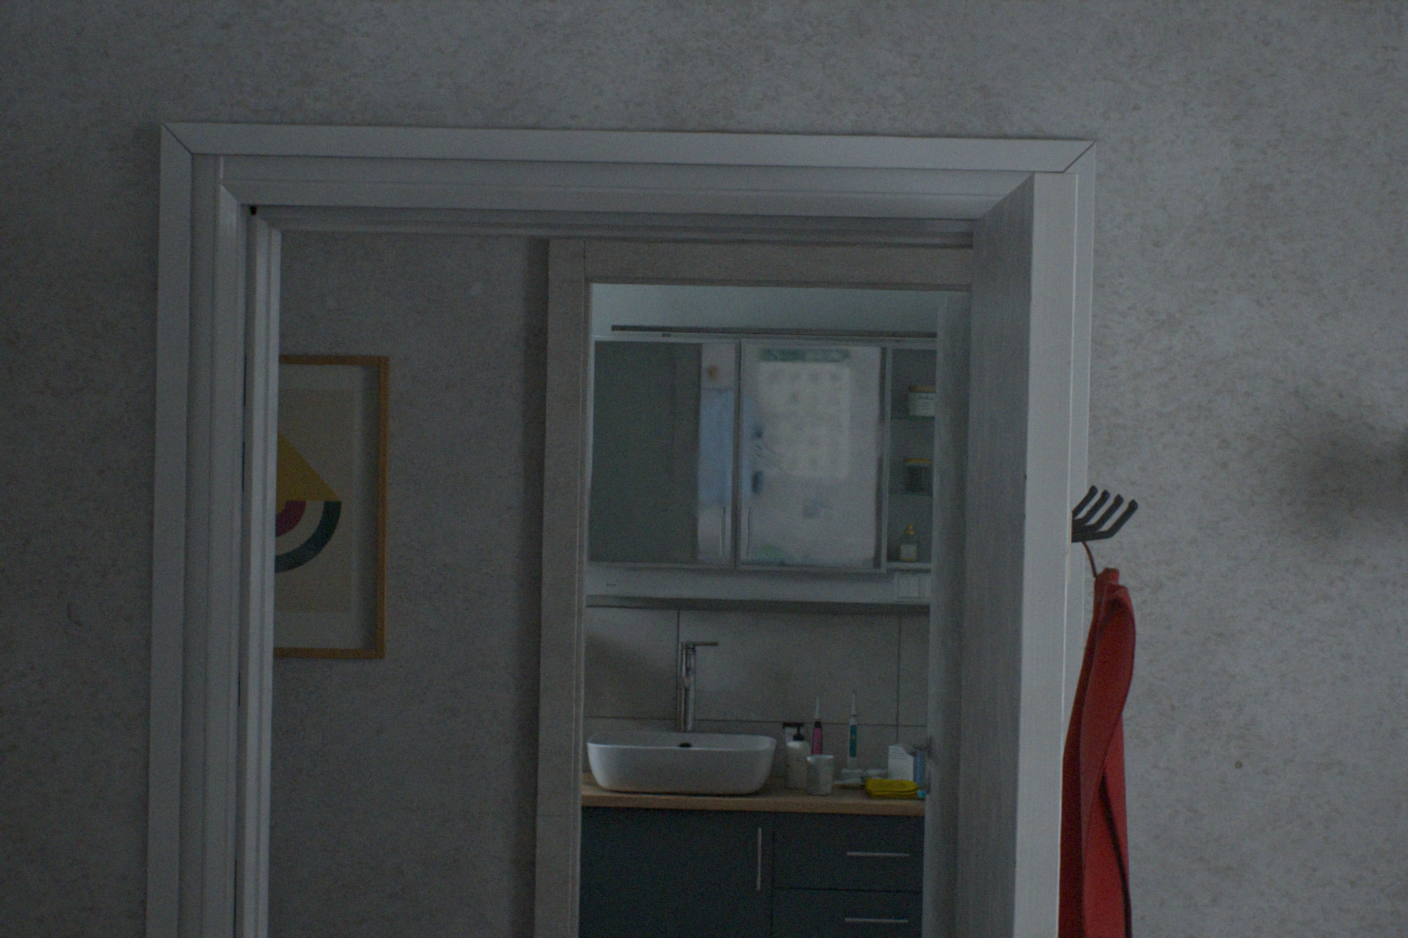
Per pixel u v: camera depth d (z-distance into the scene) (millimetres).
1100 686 3291
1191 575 3637
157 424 3657
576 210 3654
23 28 3676
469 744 6145
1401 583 3627
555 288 6097
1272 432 3628
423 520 6136
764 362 8532
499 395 6123
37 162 3680
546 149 3628
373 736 6152
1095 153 3603
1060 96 3628
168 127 3646
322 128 3639
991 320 3259
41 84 3677
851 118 3639
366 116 3662
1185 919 3648
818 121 3640
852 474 8531
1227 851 3644
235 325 3674
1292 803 3639
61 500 3690
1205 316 3628
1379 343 3620
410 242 6122
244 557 3725
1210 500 3633
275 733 6160
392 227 3733
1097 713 3289
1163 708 3642
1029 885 2762
